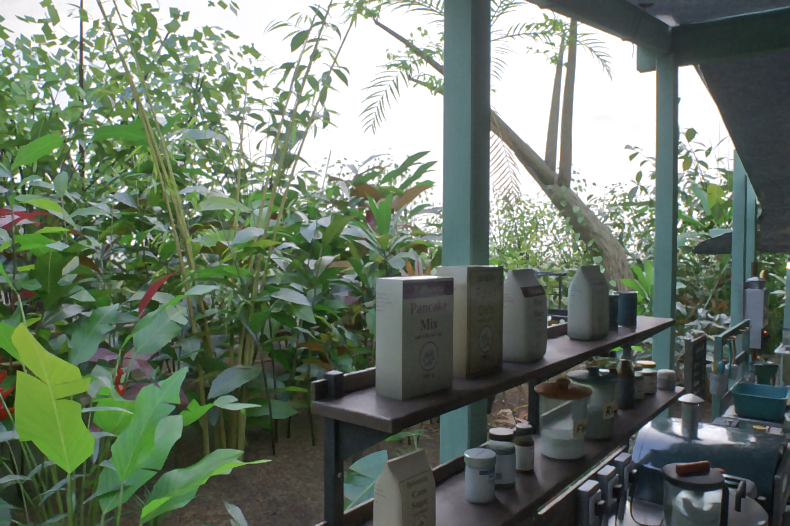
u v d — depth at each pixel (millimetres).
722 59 2806
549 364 1276
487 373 1179
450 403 977
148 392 2592
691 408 2309
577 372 1590
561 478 1258
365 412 896
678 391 2025
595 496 1787
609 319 1761
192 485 2249
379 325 998
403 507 922
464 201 1446
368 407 924
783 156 4099
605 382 1490
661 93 2899
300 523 4323
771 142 3928
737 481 1926
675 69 2877
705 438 2206
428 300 1010
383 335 992
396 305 971
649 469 2193
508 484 1205
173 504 2676
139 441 2488
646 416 1724
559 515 1691
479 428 1484
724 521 1489
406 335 971
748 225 5051
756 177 4577
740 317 4478
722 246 6641
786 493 2151
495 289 1200
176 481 2843
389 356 984
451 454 1480
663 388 2055
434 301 1022
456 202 1460
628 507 2161
